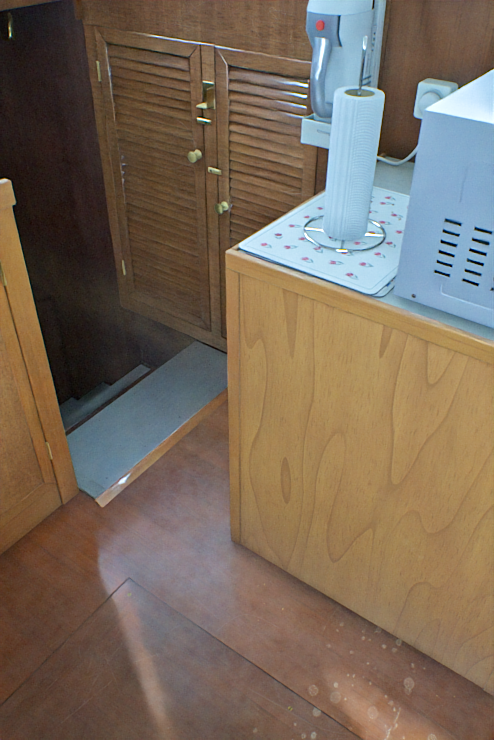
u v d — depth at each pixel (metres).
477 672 1.200
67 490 1.547
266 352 1.090
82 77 1.780
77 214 2.110
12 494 1.403
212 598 1.364
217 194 1.711
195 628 1.310
